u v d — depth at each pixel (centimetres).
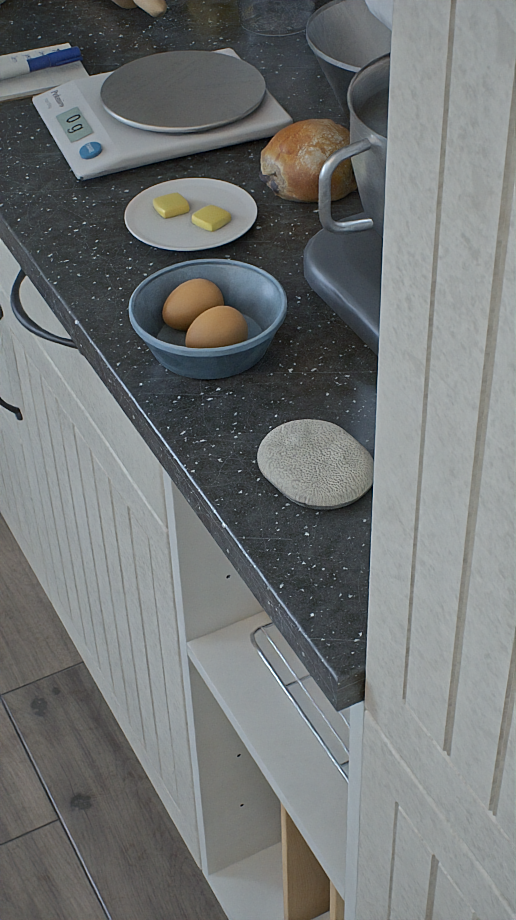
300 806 123.4
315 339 122.3
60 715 207.0
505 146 58.3
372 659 92.5
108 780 198.2
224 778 155.8
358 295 120.2
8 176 144.6
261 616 140.1
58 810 194.7
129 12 173.0
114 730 204.7
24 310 137.9
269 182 140.3
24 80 158.8
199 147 144.9
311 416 114.6
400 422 76.4
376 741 97.1
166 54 156.3
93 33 168.9
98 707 207.9
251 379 118.5
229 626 139.2
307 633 97.4
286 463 107.4
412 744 91.1
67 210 139.3
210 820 159.7
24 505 194.7
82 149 144.0
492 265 62.4
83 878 186.7
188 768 155.6
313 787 124.8
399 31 62.8
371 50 153.6
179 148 144.1
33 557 202.7
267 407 115.7
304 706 131.5
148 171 144.4
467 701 80.9
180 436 113.3
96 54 164.7
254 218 134.5
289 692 130.9
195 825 163.0
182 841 190.5
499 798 81.4
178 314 120.4
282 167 137.1
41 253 133.7
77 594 181.6
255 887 165.5
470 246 63.6
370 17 152.6
